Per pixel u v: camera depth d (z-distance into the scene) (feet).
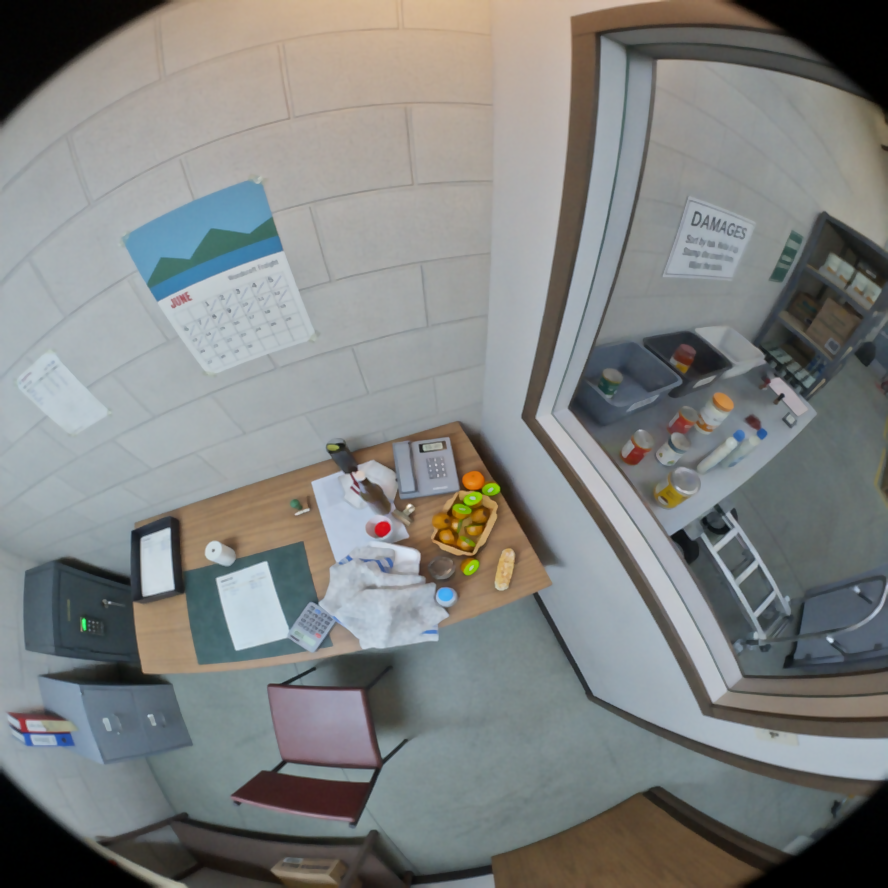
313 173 1.223
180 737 2.449
